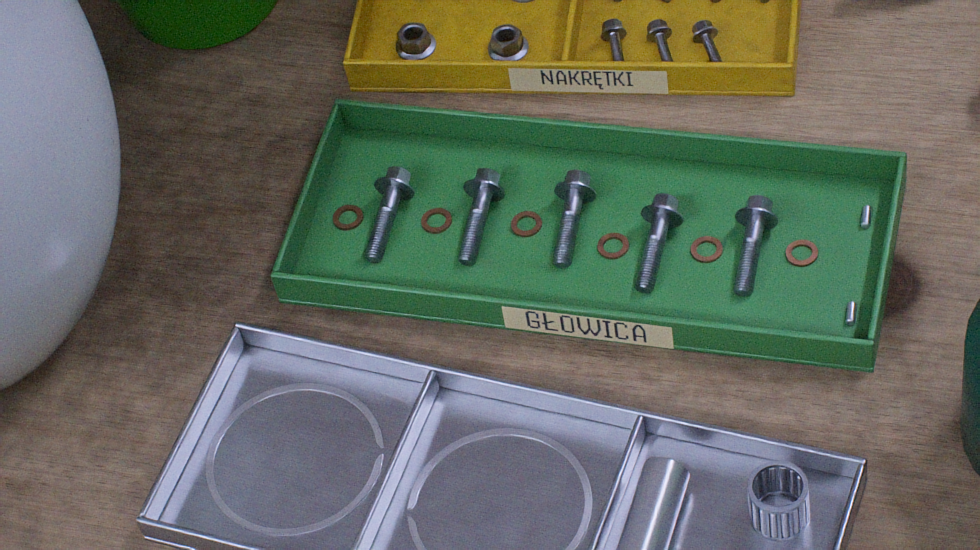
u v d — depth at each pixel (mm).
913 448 867
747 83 980
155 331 952
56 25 828
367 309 940
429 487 882
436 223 963
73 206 843
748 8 1015
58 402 936
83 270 875
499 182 972
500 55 1015
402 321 937
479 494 877
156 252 979
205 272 968
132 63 1051
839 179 948
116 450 917
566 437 888
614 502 855
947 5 1004
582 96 1000
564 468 879
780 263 925
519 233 952
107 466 913
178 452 895
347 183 984
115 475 910
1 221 812
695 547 850
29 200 818
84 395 936
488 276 942
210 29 1034
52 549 892
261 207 986
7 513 905
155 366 941
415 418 889
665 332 900
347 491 886
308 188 964
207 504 891
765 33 1004
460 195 971
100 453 917
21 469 918
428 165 984
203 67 1043
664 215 934
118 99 1038
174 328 952
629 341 911
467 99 1008
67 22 838
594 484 873
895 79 982
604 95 999
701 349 905
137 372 940
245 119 1019
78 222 851
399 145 993
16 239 822
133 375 939
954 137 957
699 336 897
